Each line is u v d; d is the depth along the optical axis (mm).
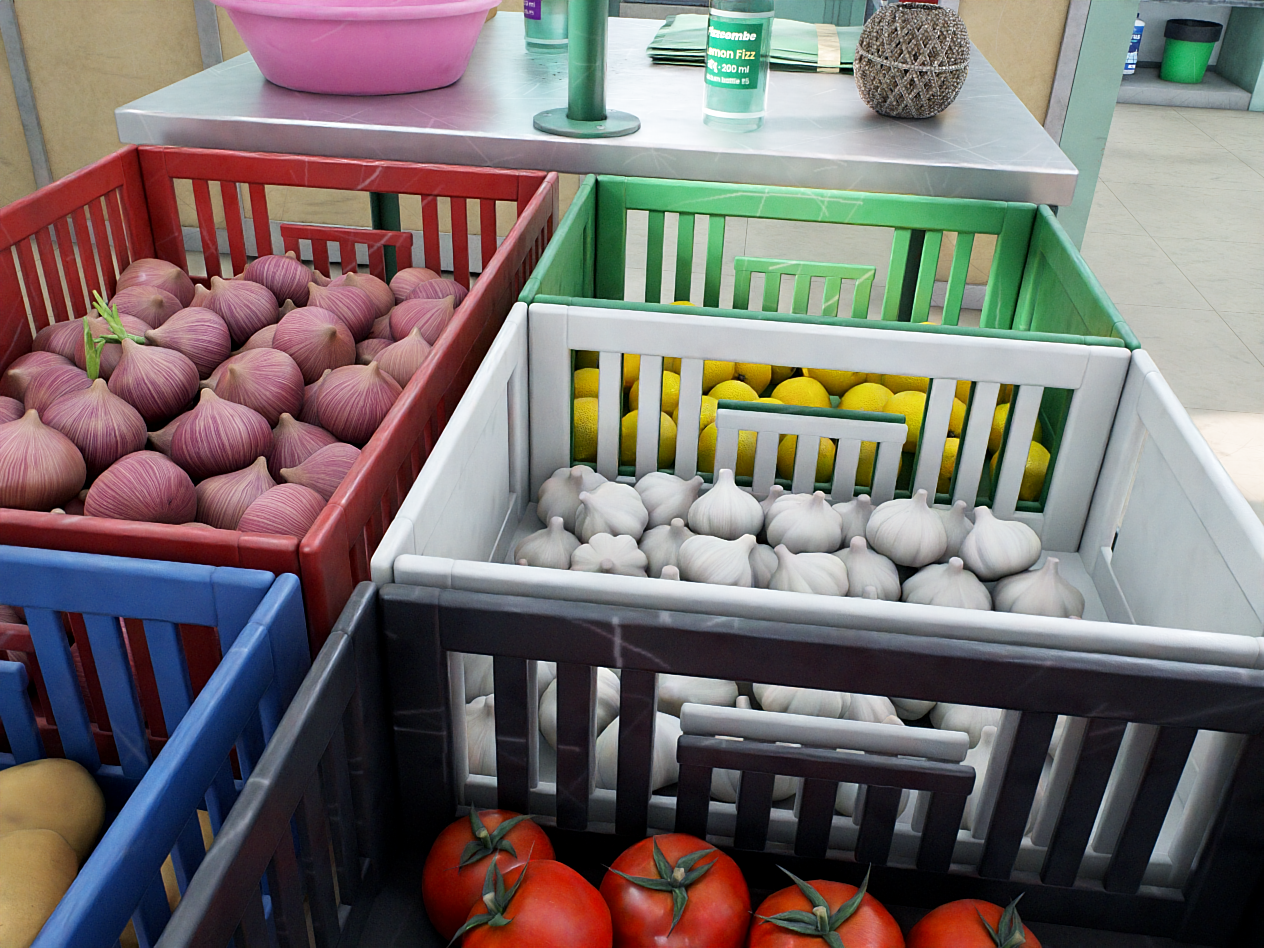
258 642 388
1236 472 2168
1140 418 607
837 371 788
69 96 2879
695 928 400
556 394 678
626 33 1348
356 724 411
